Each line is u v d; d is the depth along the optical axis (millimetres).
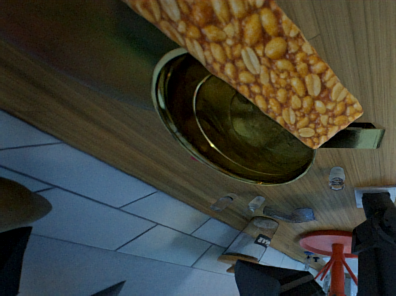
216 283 343
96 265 205
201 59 57
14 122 175
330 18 112
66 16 74
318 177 260
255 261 324
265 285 84
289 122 73
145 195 265
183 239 301
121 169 244
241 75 60
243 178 143
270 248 540
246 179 144
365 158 214
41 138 188
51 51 83
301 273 89
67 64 88
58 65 89
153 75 75
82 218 201
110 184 231
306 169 117
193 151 120
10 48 155
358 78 139
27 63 166
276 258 557
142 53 90
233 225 406
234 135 165
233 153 158
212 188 336
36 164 181
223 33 51
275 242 557
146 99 112
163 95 87
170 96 89
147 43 90
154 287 250
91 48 82
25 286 161
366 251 156
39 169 182
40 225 174
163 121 97
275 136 195
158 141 238
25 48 84
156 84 79
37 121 183
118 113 204
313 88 61
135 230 243
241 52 54
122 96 110
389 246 151
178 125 105
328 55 129
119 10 81
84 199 206
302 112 69
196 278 310
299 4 108
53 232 180
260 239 361
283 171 166
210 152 133
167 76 78
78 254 195
